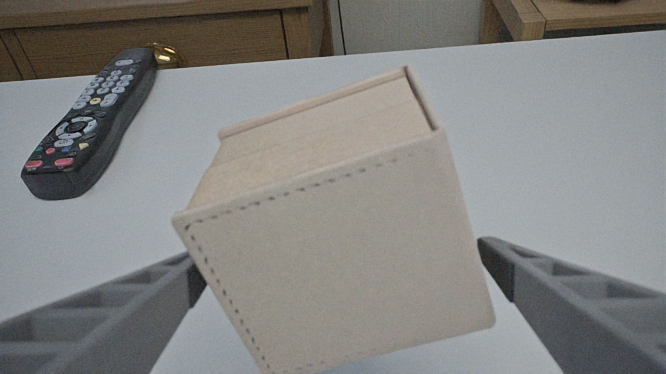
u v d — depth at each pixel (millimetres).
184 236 118
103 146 398
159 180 388
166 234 339
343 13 1089
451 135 398
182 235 118
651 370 66
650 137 371
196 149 418
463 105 431
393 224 116
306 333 132
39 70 830
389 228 116
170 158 411
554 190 336
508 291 120
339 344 134
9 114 501
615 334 74
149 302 98
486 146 382
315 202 113
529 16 757
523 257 128
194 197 127
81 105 438
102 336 79
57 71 829
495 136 391
